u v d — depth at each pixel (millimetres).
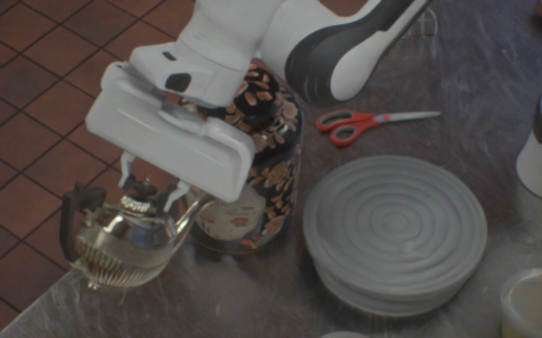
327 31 1560
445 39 2505
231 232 2100
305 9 1598
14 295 3220
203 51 1564
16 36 3855
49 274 3267
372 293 2008
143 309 2058
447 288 2019
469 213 2115
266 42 1609
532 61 2471
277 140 2015
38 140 3576
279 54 1593
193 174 1627
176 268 2114
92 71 3764
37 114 3642
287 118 2040
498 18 2551
